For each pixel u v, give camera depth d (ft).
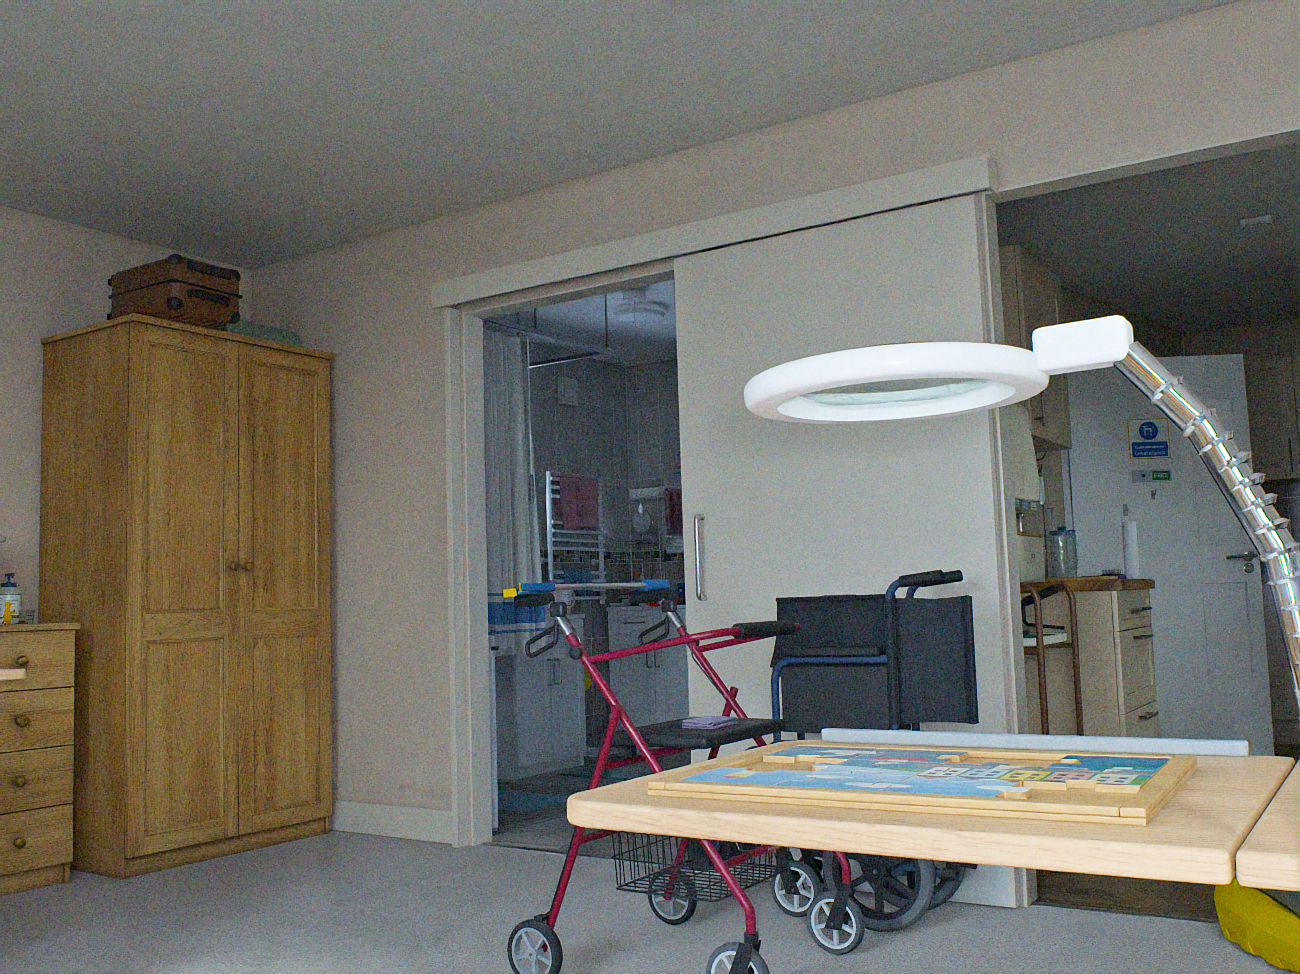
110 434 13.550
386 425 15.562
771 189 12.612
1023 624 14.182
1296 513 22.295
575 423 23.705
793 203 12.129
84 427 13.855
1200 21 10.332
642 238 13.142
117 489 13.402
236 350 14.639
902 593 11.331
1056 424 15.305
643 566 24.780
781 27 10.459
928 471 11.268
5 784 12.241
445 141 12.794
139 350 13.506
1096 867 1.989
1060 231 16.675
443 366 15.068
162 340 13.771
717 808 2.437
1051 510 18.477
